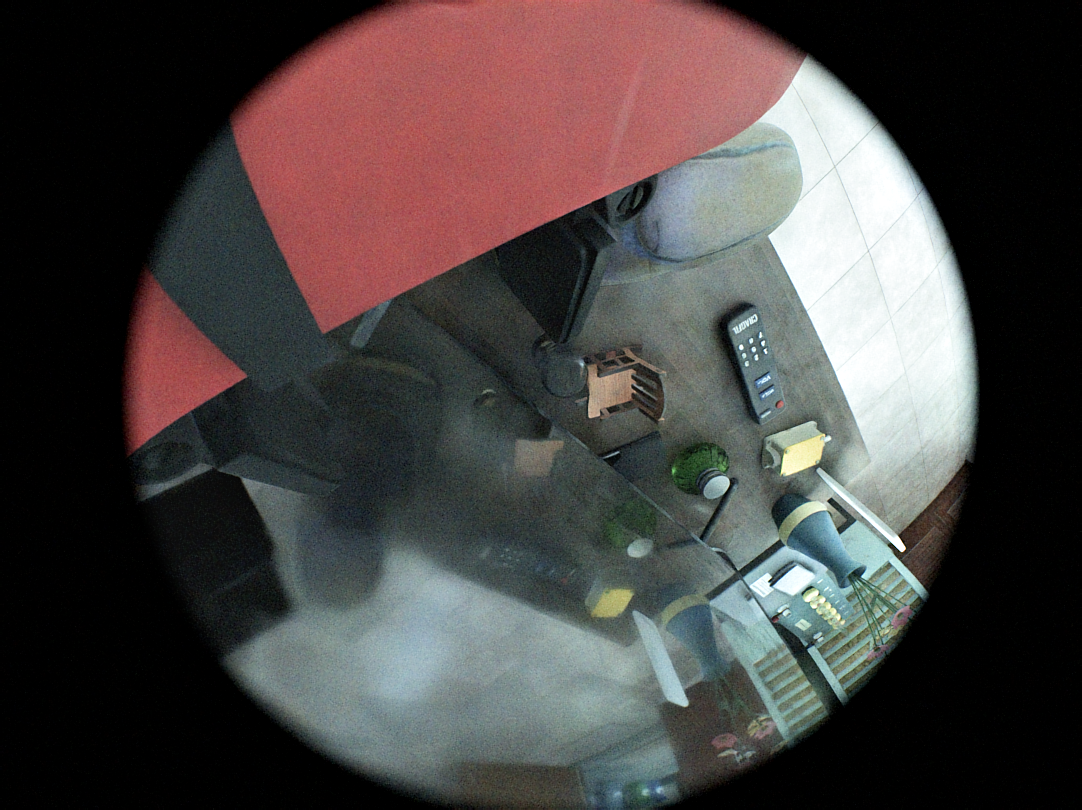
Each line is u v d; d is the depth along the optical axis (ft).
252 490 0.272
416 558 0.358
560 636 0.432
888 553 3.892
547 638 0.413
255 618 0.208
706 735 0.481
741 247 0.745
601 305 1.250
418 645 0.288
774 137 0.633
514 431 0.825
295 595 0.242
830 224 3.154
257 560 0.237
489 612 0.378
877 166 2.954
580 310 0.296
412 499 0.417
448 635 0.318
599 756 0.325
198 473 0.243
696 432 1.583
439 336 0.907
